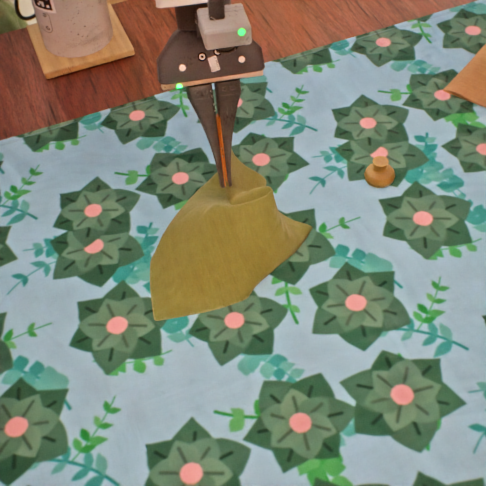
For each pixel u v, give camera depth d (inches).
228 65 29.84
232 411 28.81
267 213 31.82
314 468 27.24
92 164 37.51
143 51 43.01
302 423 28.35
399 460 27.25
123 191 36.26
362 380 29.32
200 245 32.11
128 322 31.58
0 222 35.46
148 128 38.92
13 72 42.48
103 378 30.00
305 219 34.54
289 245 32.67
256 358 30.18
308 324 31.04
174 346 30.74
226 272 31.88
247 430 28.29
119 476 27.46
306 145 37.51
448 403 28.52
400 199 34.97
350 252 33.22
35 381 30.09
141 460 27.79
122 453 28.00
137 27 44.46
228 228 31.71
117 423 28.76
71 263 33.70
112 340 31.08
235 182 33.52
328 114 38.82
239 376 29.72
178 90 40.65
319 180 35.99
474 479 26.67
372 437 27.85
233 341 30.73
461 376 29.19
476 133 37.37
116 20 44.25
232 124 30.92
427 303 31.35
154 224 34.85
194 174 36.70
